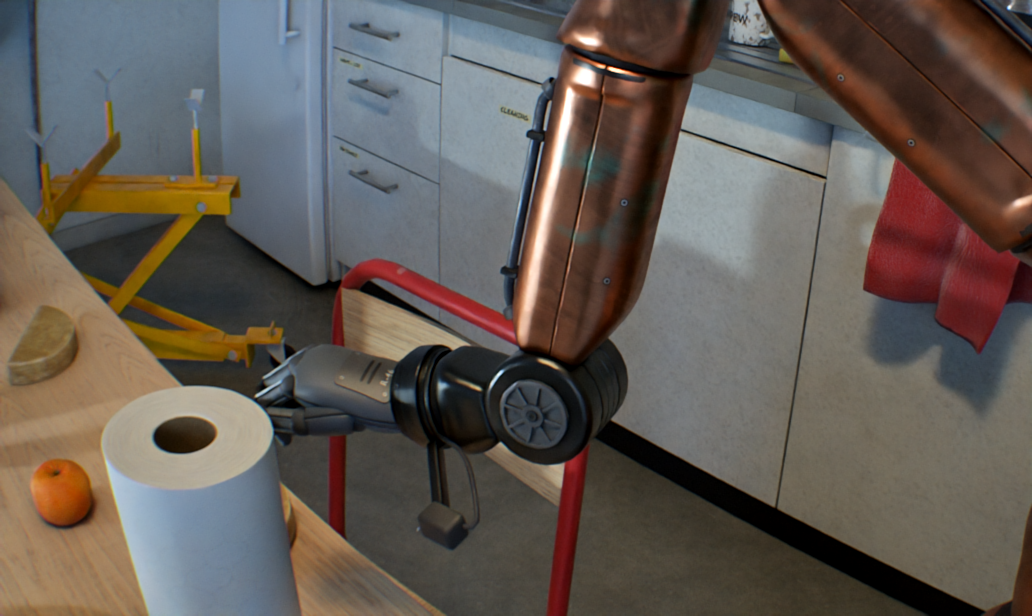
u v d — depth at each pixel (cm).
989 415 162.9
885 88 50.2
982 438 164.5
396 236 252.3
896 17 49.3
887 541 180.9
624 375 64.2
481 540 195.4
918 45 49.3
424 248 245.8
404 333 111.4
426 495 206.0
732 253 187.8
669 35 53.1
